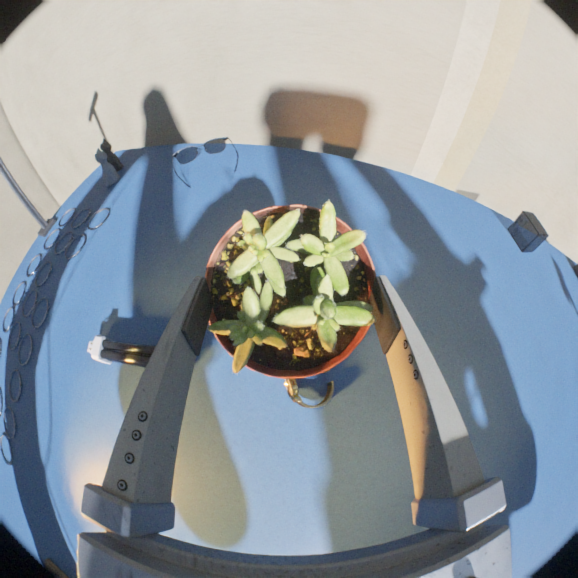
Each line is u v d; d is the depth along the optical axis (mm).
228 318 120
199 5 239
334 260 98
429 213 410
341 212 392
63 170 871
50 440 157
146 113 565
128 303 290
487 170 457
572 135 190
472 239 382
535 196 421
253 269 112
